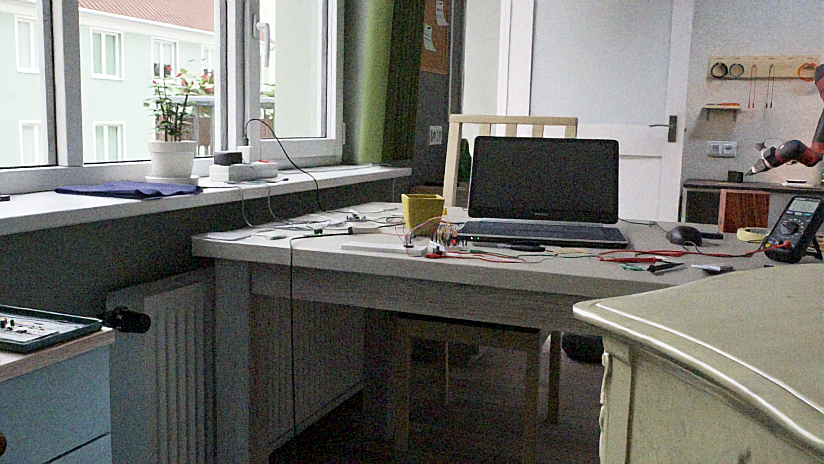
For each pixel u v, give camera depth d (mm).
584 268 1453
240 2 2299
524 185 1997
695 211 4561
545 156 2023
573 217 1943
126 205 1532
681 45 4303
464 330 2311
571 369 3286
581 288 1388
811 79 4227
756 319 680
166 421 1720
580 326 1445
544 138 2045
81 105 1765
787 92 4329
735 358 566
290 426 2237
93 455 1066
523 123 2649
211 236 1689
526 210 1967
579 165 2000
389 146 2877
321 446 2448
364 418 2514
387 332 2446
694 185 4141
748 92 4401
